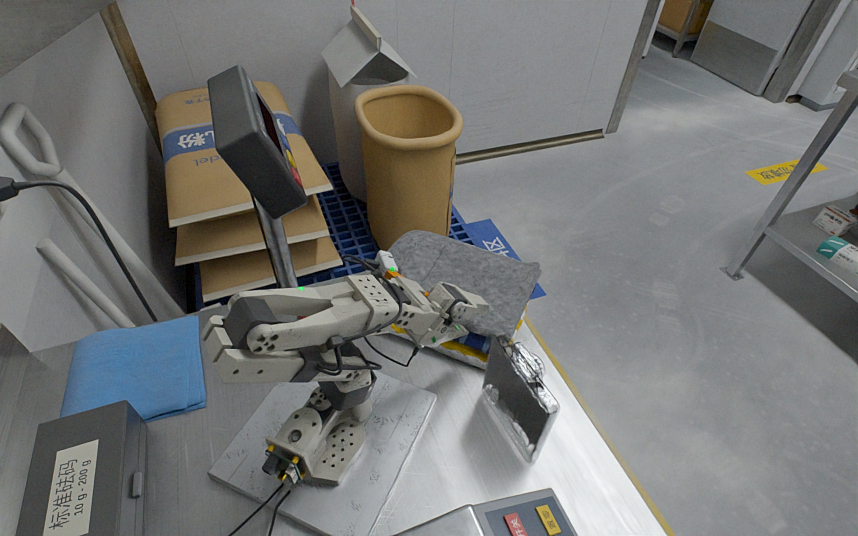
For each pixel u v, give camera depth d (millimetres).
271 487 485
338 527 462
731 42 3290
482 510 413
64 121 991
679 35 3578
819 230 1729
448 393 586
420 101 1593
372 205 1593
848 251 1580
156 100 1744
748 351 1655
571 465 528
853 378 1593
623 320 1732
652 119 2903
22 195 752
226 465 499
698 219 2193
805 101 3127
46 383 572
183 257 1348
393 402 560
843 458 1388
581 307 1769
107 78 1382
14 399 548
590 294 1819
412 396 567
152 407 548
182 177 1244
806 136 2832
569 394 593
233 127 703
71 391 543
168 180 1258
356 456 504
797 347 1678
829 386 1566
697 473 1337
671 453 1376
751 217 2222
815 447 1409
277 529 469
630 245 2038
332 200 1955
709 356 1632
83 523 410
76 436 464
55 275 792
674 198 2306
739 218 2212
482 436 548
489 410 572
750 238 1804
